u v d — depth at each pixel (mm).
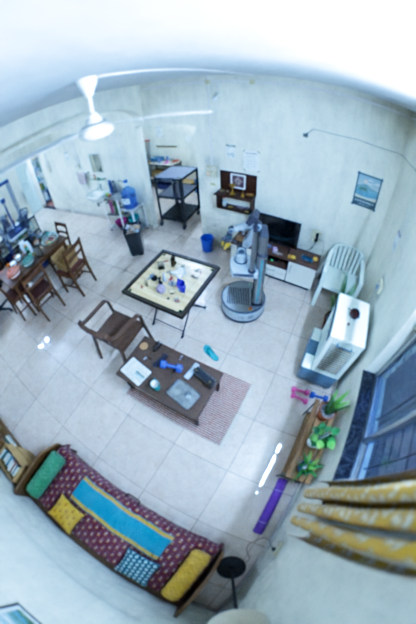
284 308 3398
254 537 1638
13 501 1270
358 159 2189
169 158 5660
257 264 2659
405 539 359
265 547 1513
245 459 2194
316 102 1940
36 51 187
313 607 406
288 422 2411
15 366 2908
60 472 1713
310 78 1475
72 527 1330
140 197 4338
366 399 1610
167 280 2887
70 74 523
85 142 3826
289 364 2857
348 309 2104
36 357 3015
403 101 967
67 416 2491
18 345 3148
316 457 1764
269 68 1145
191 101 2569
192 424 2461
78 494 1592
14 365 2918
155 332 3242
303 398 2570
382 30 126
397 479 635
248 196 3219
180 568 1138
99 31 212
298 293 3563
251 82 2058
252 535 1655
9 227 3250
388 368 1556
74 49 268
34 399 2602
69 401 2618
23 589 374
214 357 2961
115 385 2770
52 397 2639
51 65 319
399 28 93
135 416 2528
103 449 2266
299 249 3464
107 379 2820
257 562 1387
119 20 186
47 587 531
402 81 412
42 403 2576
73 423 2440
